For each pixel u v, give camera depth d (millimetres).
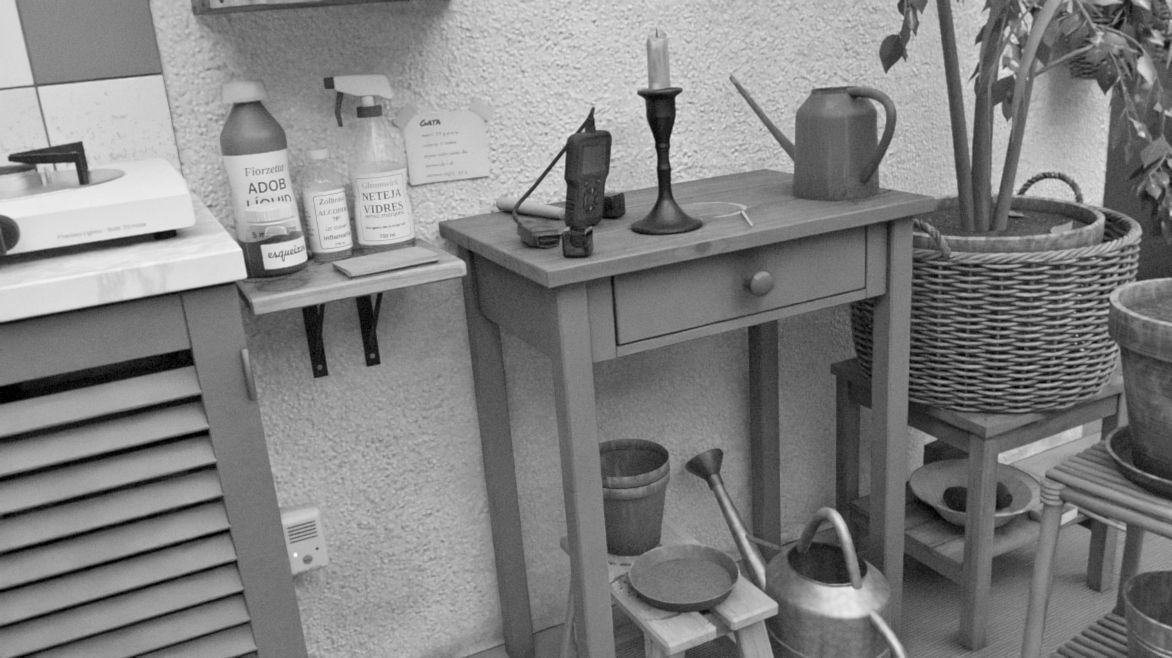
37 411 877
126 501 932
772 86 1692
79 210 916
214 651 1004
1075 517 1696
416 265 1290
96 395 898
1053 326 1440
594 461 1243
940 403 1535
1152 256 3385
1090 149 2093
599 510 1265
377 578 1589
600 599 1302
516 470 1654
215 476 966
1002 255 1407
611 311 1211
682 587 1408
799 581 1450
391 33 1384
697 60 1614
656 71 1227
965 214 1587
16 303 828
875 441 1498
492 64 1461
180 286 884
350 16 1354
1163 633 1157
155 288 875
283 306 1211
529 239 1236
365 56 1377
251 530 984
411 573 1613
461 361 1559
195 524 964
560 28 1494
